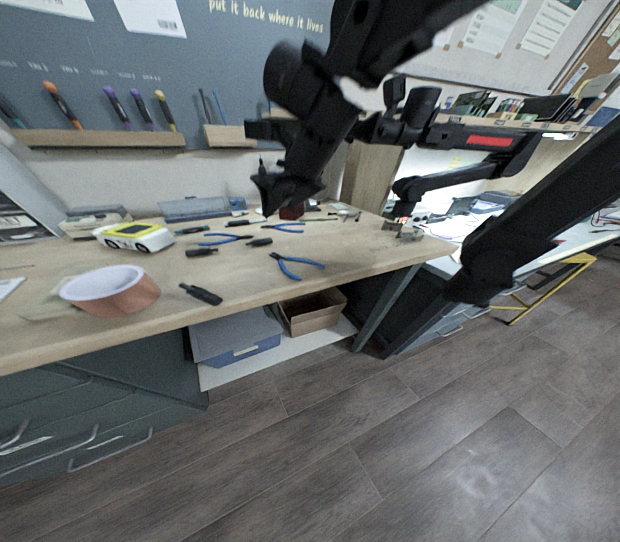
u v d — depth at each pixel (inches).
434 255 17.30
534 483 26.74
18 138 15.37
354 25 6.17
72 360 12.63
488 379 38.43
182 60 16.63
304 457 28.68
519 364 41.11
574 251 26.28
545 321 51.12
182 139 19.12
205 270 14.21
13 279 12.90
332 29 6.62
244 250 16.84
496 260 8.57
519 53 27.86
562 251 26.27
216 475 27.05
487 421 32.63
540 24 26.06
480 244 8.76
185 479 26.70
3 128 16.06
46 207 18.22
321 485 26.37
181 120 19.26
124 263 14.88
